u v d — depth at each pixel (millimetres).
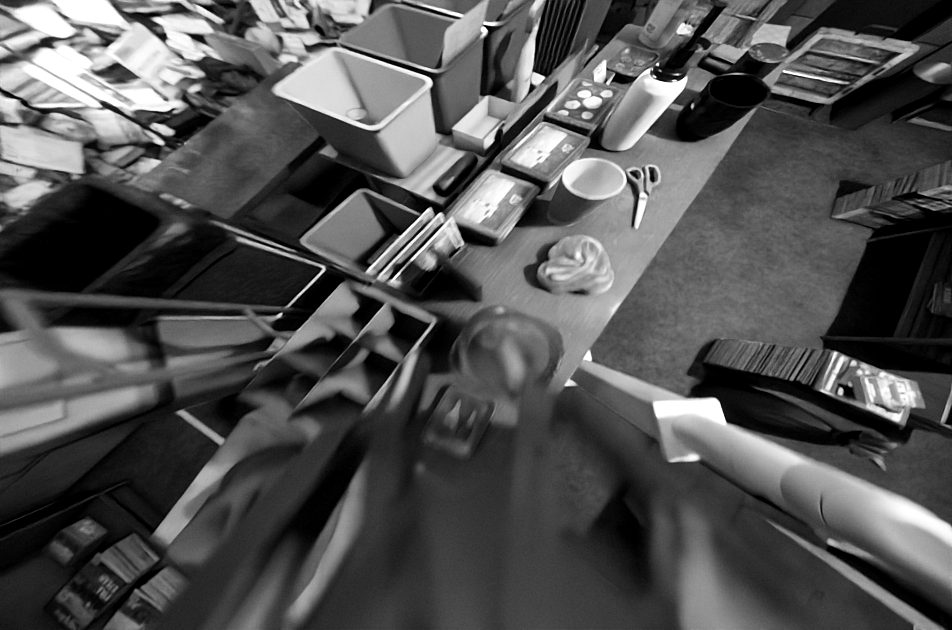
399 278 283
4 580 768
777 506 682
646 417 439
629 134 397
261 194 866
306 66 568
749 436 309
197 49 1212
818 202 1235
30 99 1065
